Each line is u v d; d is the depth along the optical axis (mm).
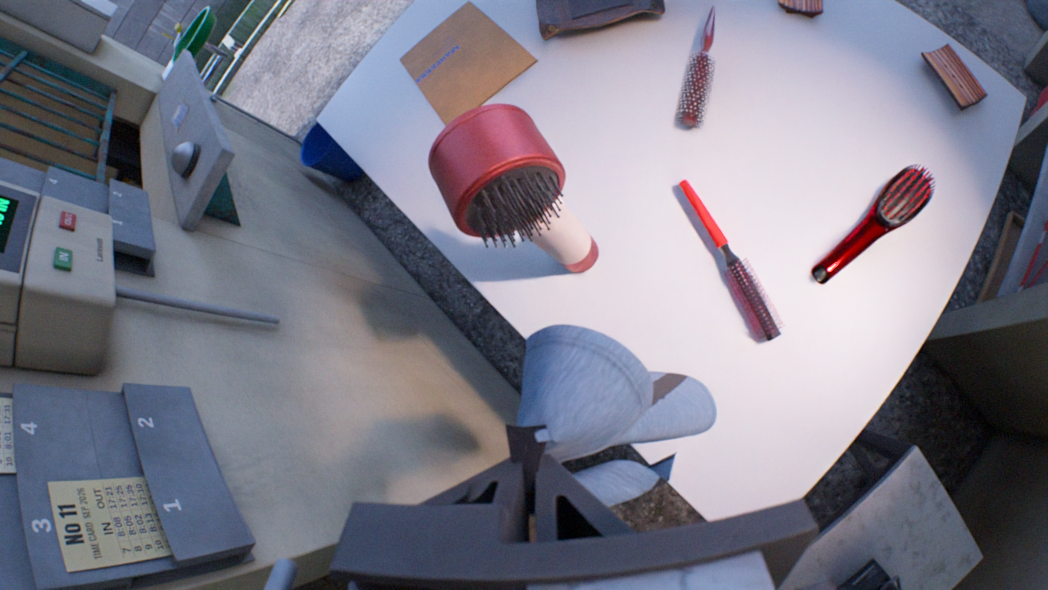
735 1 554
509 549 62
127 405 308
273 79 2607
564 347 142
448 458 787
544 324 602
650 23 613
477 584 58
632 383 133
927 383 851
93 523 201
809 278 461
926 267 387
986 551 462
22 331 232
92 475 232
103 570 180
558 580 57
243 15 3289
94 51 911
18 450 177
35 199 280
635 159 587
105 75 919
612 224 586
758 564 53
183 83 963
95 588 169
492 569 59
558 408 121
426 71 799
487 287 650
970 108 360
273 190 1303
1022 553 350
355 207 1887
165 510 263
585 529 95
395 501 582
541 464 112
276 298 808
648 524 1141
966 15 825
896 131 422
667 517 1123
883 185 427
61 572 147
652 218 563
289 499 444
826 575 462
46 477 189
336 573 60
